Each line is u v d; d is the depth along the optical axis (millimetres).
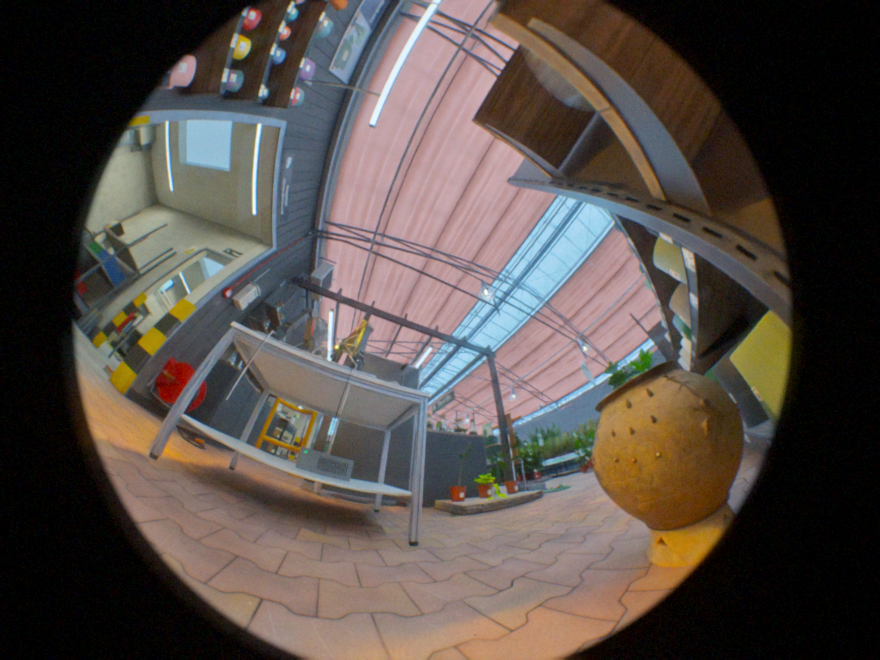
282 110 844
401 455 1673
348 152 2333
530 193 3862
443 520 875
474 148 2814
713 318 242
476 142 2711
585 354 5140
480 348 3647
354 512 826
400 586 188
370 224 3550
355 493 1221
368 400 1094
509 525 649
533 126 307
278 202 1605
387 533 558
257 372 979
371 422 1463
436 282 5404
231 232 2288
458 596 157
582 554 202
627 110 65
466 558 342
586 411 6952
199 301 973
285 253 2249
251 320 1805
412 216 3717
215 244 1935
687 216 93
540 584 147
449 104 2066
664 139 57
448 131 2487
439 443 1944
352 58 935
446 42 1157
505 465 1795
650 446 168
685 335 443
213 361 541
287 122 1006
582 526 378
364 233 3679
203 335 1097
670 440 139
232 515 224
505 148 2879
